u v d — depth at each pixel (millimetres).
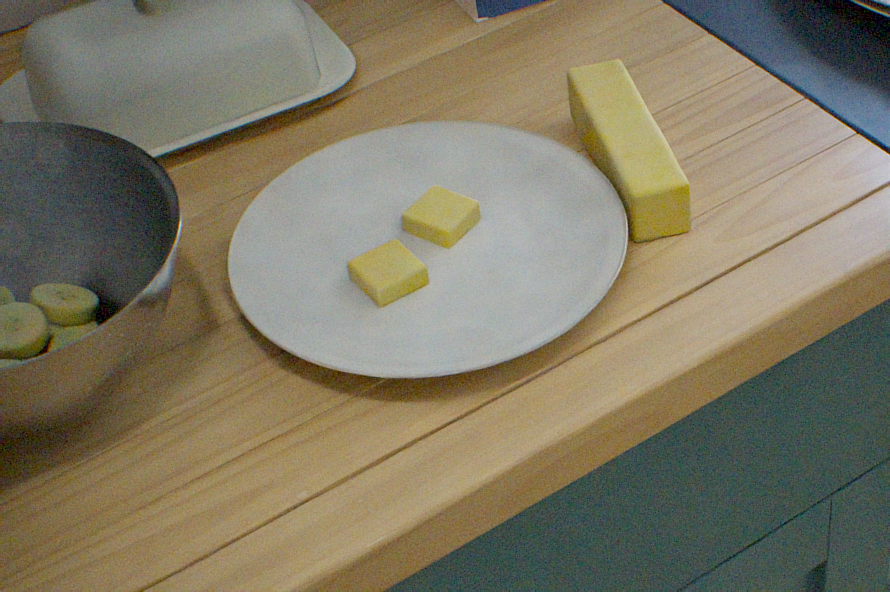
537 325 855
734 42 1040
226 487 805
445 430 826
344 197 934
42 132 863
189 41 954
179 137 978
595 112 942
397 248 891
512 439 821
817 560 1098
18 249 887
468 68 1030
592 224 905
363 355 844
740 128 982
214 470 813
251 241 899
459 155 952
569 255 895
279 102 999
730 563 1034
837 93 1002
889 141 970
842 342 974
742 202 937
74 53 942
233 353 867
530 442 819
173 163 975
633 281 895
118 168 859
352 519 790
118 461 819
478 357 835
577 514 909
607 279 868
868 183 945
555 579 930
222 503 799
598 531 930
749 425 963
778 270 898
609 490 915
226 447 823
